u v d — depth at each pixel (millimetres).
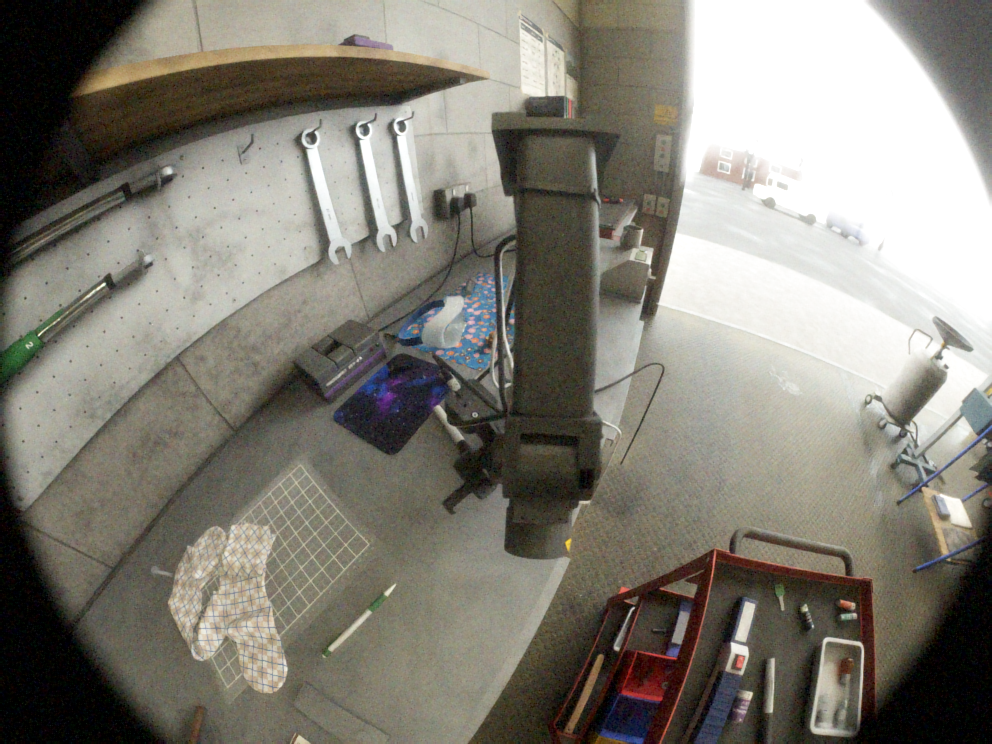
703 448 1383
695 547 1002
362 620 254
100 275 165
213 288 361
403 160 632
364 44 290
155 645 127
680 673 229
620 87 1430
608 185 1960
